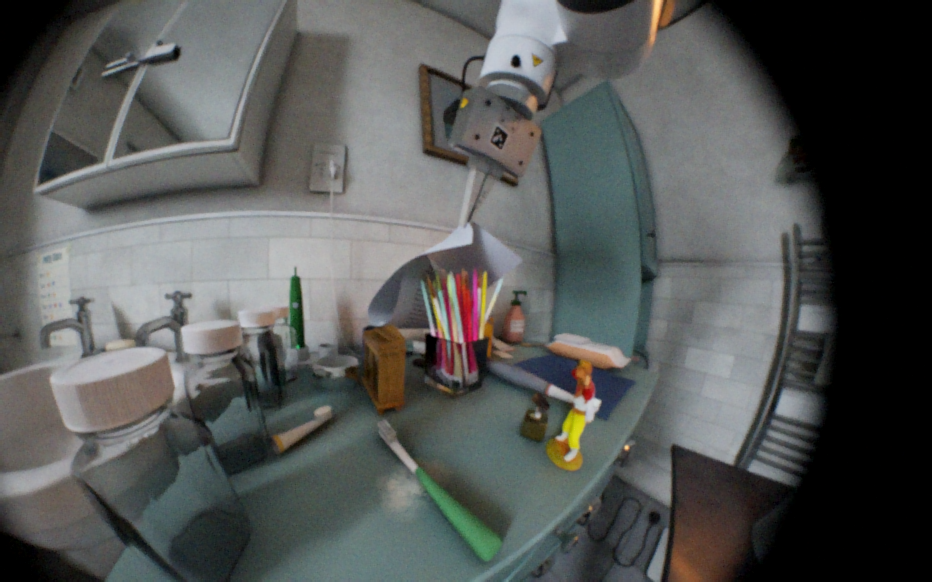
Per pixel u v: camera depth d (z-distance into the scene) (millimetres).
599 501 201
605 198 461
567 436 134
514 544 68
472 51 499
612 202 441
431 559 69
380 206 480
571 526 238
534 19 69
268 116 334
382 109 442
